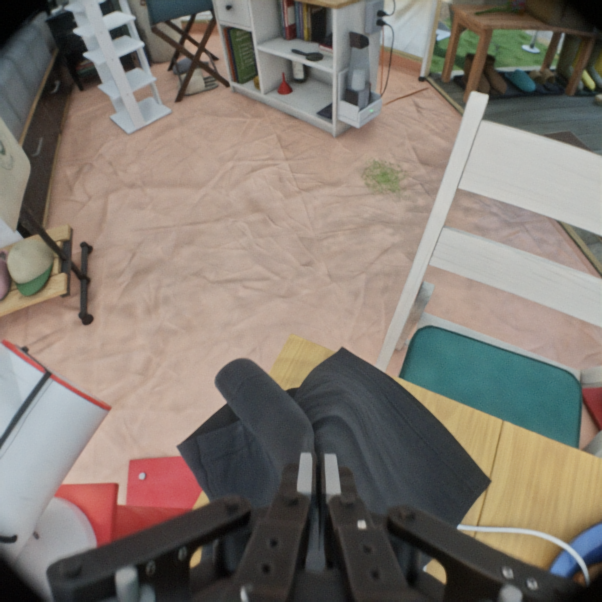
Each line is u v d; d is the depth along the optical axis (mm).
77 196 1632
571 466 302
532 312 1171
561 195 361
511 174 374
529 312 1172
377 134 1759
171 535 85
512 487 297
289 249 1374
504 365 583
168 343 1178
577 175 344
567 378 563
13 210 853
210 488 234
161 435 1012
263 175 1624
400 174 1582
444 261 459
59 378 259
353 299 1235
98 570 68
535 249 1318
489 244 423
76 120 2061
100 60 1580
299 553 81
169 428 1022
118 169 1727
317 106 1813
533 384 561
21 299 1092
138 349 1170
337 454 172
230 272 1326
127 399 1077
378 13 1362
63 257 1184
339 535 83
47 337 1211
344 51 1431
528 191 375
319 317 1203
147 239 1443
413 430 324
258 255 1365
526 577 70
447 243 446
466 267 450
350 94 1538
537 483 297
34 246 1120
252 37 1765
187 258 1374
